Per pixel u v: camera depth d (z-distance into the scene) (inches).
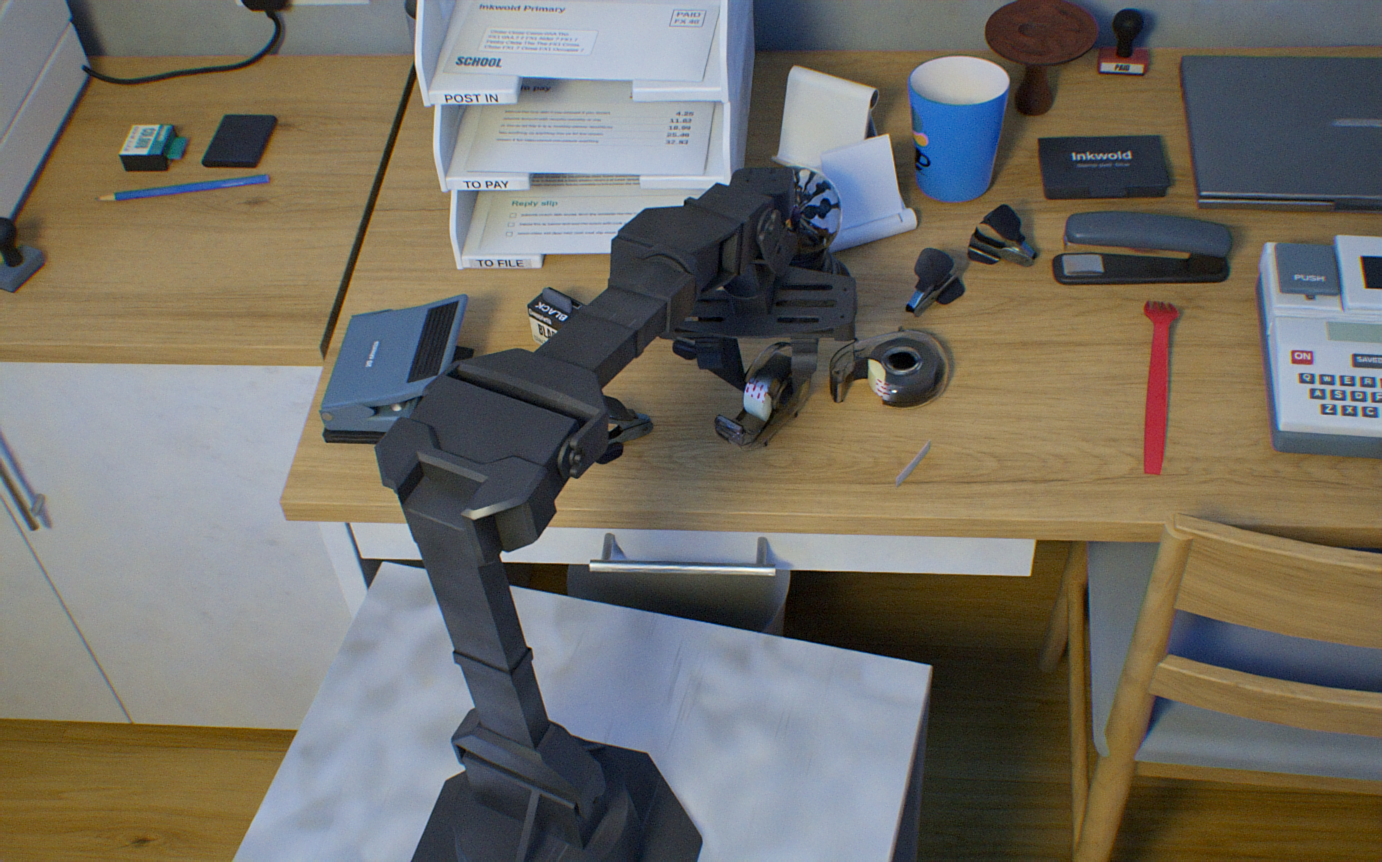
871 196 58.45
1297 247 53.22
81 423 62.90
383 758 50.78
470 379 37.61
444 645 53.51
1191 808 75.22
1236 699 51.98
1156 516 49.79
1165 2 65.15
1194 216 58.79
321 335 57.84
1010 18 61.77
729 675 51.94
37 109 64.44
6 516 67.78
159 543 68.24
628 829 45.56
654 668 52.32
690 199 44.09
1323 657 58.70
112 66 70.09
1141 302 56.04
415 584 55.29
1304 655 58.81
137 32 70.63
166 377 60.50
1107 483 50.80
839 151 57.66
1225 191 58.26
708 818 48.60
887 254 58.59
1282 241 57.59
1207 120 61.01
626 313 40.00
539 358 37.81
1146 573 61.73
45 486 66.04
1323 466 50.64
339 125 66.10
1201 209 59.02
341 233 61.53
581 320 39.66
